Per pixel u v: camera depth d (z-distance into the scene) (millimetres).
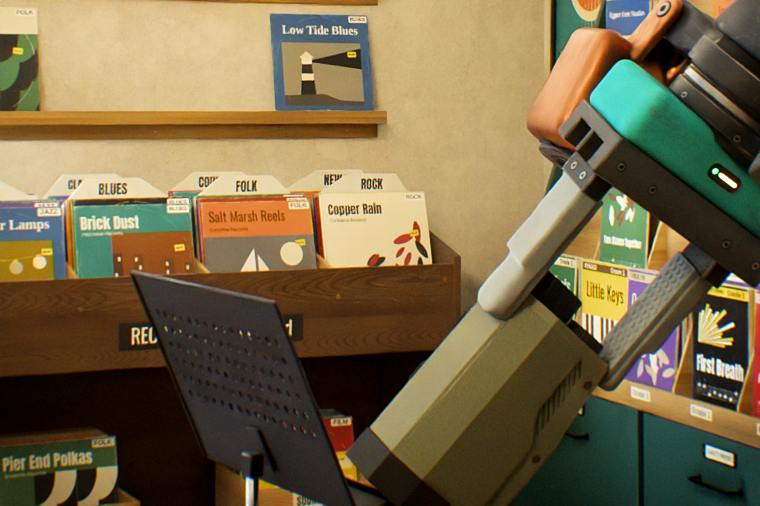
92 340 4612
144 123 5169
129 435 5192
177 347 2839
